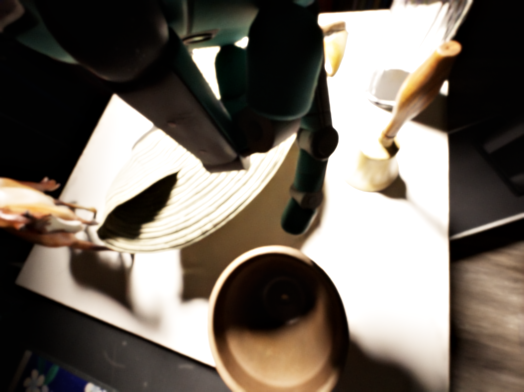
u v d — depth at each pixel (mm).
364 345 211
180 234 194
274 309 232
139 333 259
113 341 292
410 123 276
